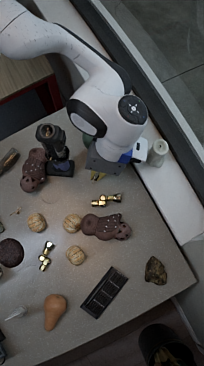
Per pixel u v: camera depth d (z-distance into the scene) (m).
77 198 1.053
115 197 1.027
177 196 0.978
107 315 0.979
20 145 1.090
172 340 1.399
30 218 0.989
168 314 1.825
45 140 0.740
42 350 0.955
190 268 1.076
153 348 1.397
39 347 0.957
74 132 1.098
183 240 0.952
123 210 1.045
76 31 1.099
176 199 0.976
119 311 0.981
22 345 0.958
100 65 0.758
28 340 0.961
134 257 1.015
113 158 0.818
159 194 0.980
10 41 0.642
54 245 1.007
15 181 1.065
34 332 0.967
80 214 1.043
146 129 1.021
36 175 0.991
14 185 1.062
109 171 0.921
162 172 0.993
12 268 1.009
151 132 1.019
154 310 1.831
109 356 1.775
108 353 1.779
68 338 0.964
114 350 1.783
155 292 0.993
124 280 0.988
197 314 1.354
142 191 1.057
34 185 0.999
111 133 0.733
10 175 1.069
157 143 0.896
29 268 1.009
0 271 0.981
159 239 1.026
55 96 1.426
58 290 0.995
